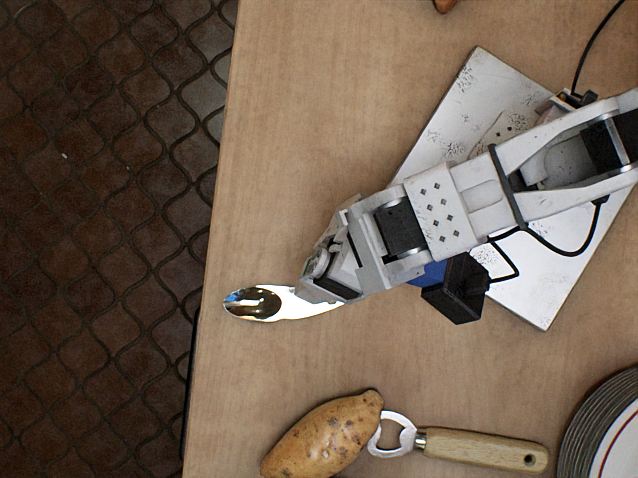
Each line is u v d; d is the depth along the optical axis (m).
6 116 1.645
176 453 1.612
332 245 0.595
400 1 0.749
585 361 0.733
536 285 0.721
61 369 1.619
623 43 0.748
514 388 0.731
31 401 1.615
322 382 0.730
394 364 0.731
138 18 1.659
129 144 1.644
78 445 1.613
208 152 1.645
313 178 0.739
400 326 0.733
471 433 0.714
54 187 1.639
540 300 0.720
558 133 0.490
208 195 1.640
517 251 0.723
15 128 1.644
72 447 1.611
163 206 1.638
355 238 0.564
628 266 0.737
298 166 0.740
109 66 1.652
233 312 0.727
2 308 1.625
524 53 0.747
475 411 0.729
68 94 1.650
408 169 0.726
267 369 0.730
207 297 0.733
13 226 1.634
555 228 0.724
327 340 0.732
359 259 0.576
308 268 0.601
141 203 1.638
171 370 1.621
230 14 1.660
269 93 0.743
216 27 1.658
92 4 1.660
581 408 0.711
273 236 0.736
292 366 0.730
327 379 0.730
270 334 0.732
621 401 0.657
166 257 1.633
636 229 0.739
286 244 0.736
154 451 1.612
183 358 1.623
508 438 0.716
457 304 0.584
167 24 1.658
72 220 1.635
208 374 0.729
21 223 1.634
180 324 1.626
